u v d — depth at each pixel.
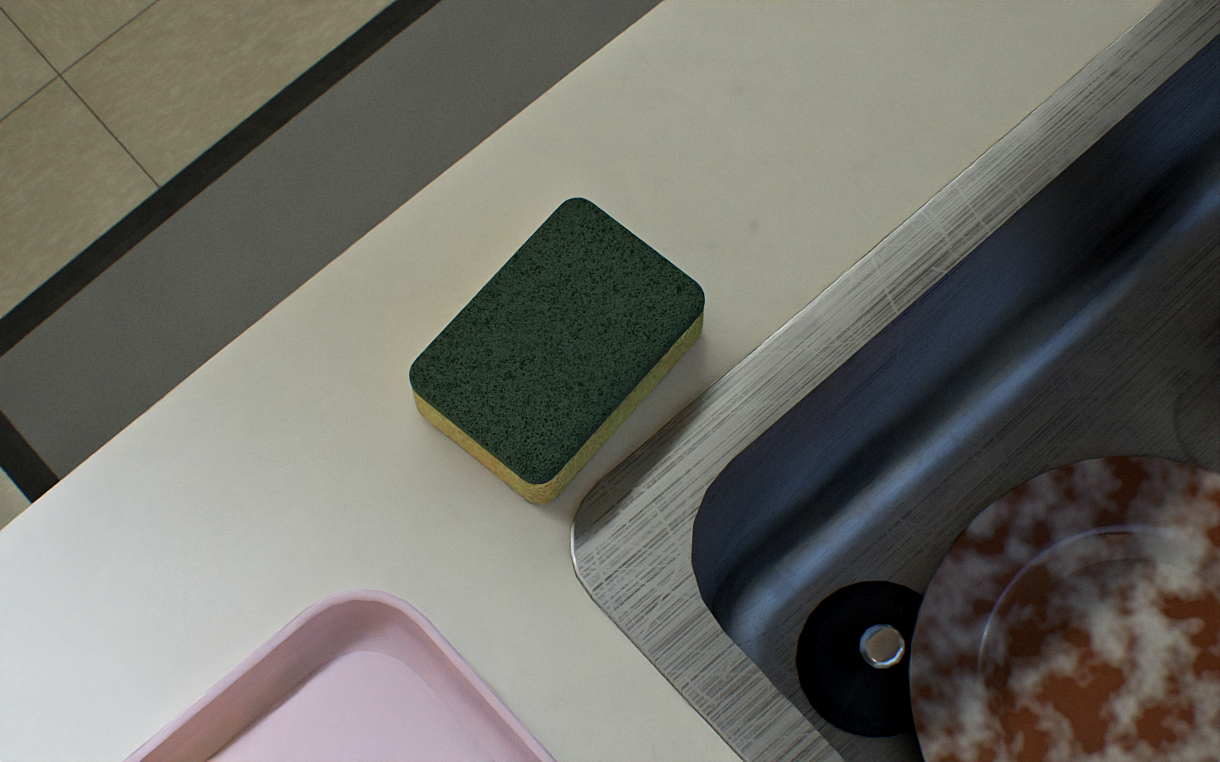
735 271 0.848
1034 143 0.862
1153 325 1.006
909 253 0.846
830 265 0.848
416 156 1.869
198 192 1.861
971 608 0.945
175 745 0.773
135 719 0.789
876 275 0.843
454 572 0.807
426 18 1.916
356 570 0.808
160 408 0.831
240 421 0.829
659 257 0.815
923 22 0.885
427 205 0.859
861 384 0.873
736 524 0.893
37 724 0.789
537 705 0.790
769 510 0.915
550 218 0.821
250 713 0.785
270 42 1.917
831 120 0.870
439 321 0.842
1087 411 0.992
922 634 0.939
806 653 0.950
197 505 0.817
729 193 0.859
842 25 0.885
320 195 1.858
